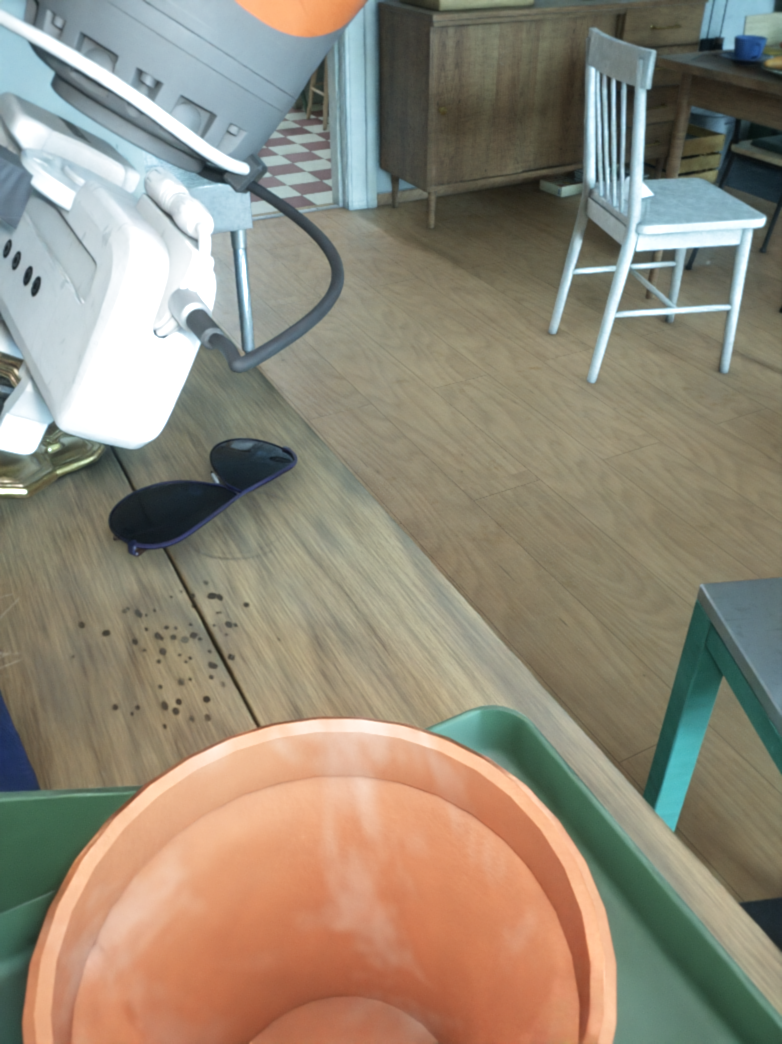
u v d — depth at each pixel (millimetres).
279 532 563
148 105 305
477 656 475
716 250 3481
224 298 3061
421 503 2082
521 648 1697
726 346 2583
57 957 213
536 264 3344
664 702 1590
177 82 309
